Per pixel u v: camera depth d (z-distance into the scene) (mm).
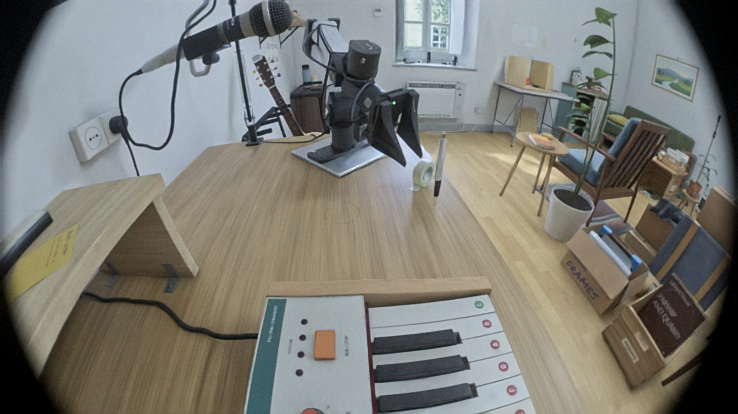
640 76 2457
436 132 3094
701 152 1576
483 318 224
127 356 203
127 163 434
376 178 560
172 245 286
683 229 752
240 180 570
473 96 2932
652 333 680
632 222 1483
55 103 215
